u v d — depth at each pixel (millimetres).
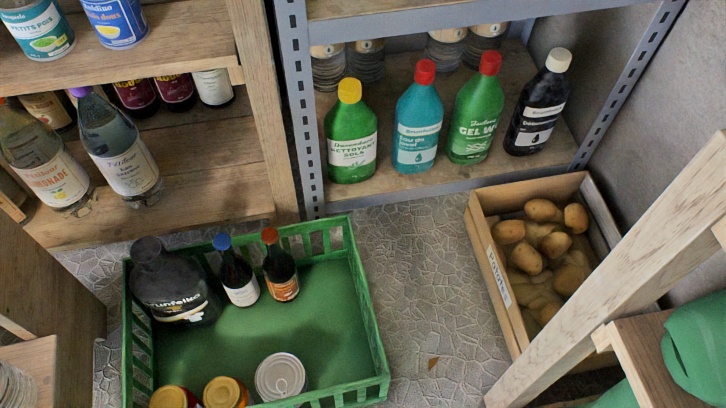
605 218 1047
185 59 706
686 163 855
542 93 973
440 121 981
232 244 954
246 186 1081
